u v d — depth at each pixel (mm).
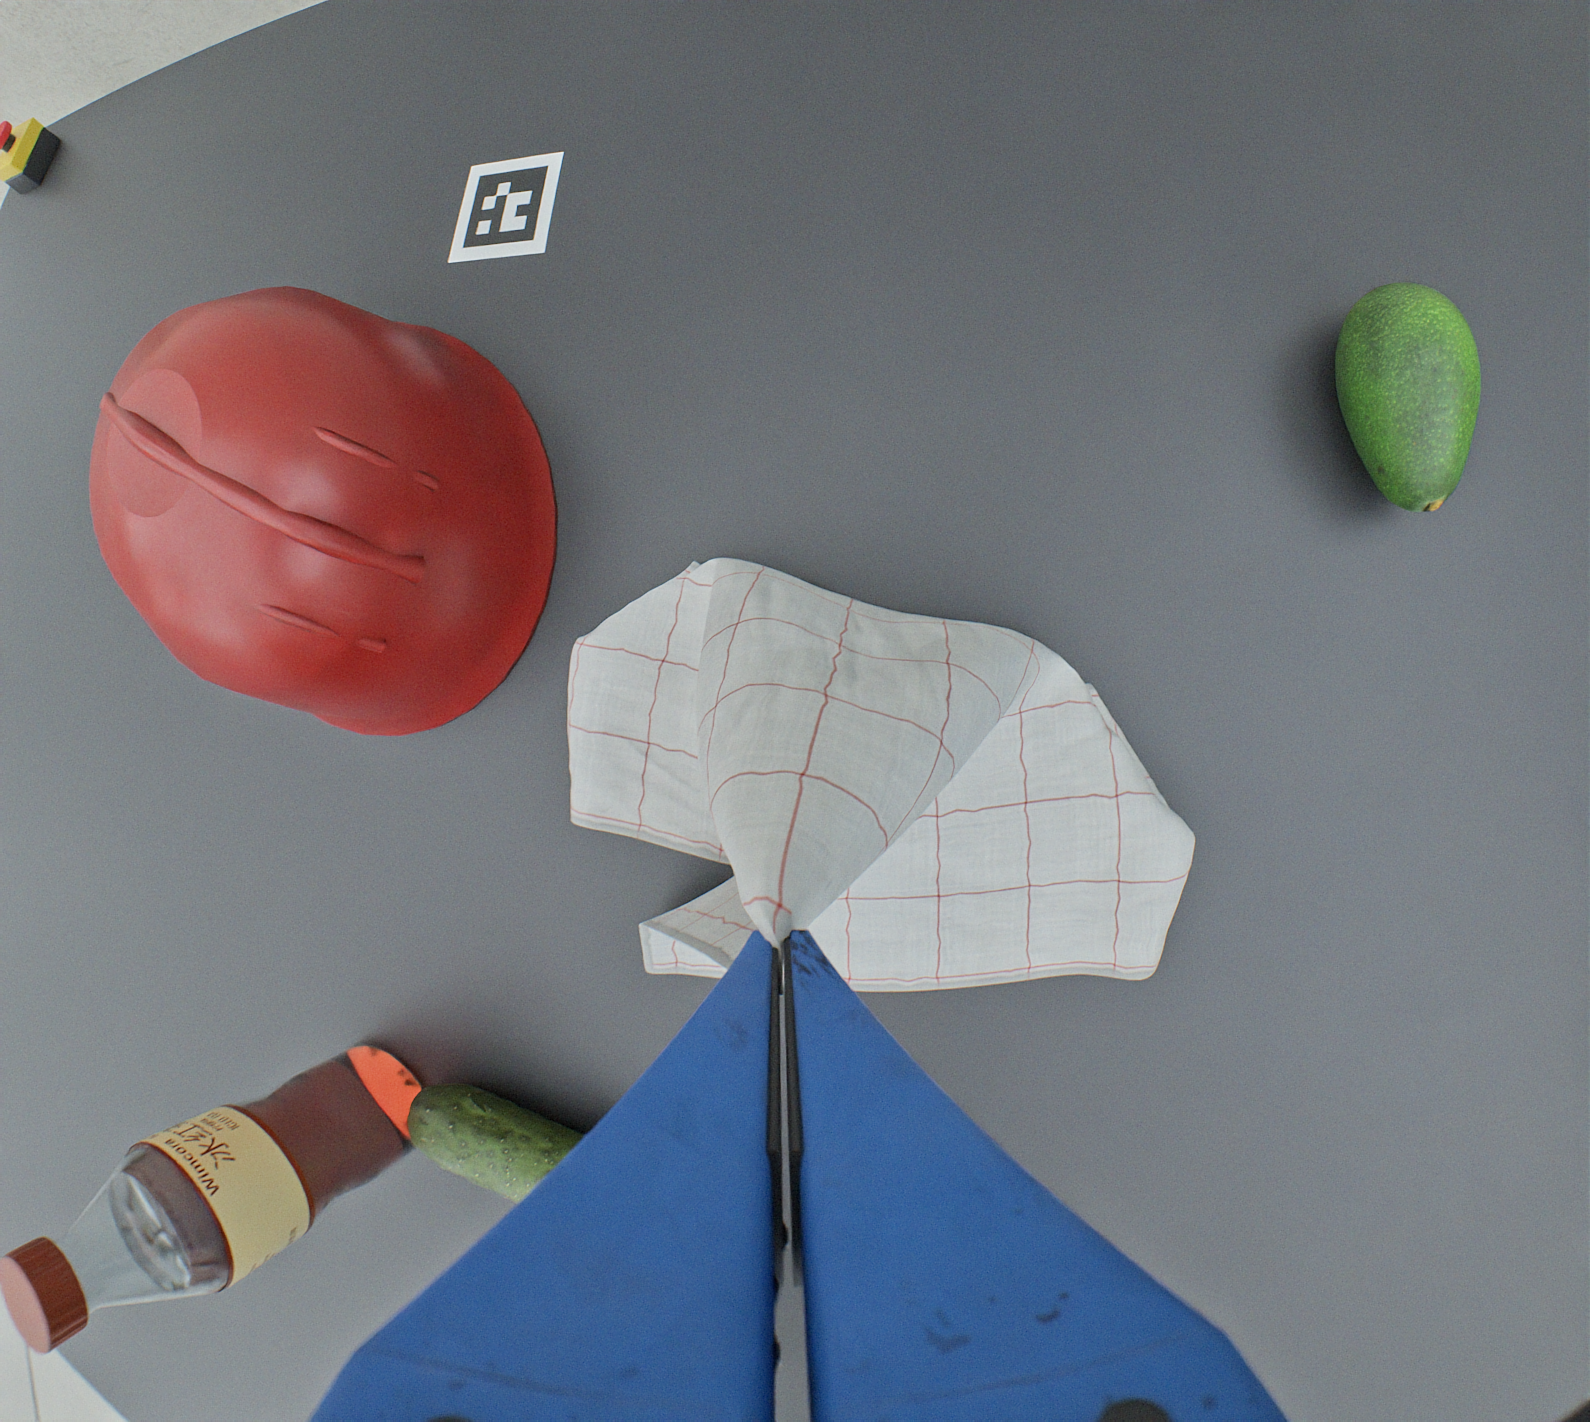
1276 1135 165
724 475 339
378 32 532
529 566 322
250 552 215
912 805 171
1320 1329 99
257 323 258
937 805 259
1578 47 350
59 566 382
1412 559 264
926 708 200
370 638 244
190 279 464
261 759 308
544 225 415
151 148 555
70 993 237
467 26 508
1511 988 161
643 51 459
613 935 258
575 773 281
